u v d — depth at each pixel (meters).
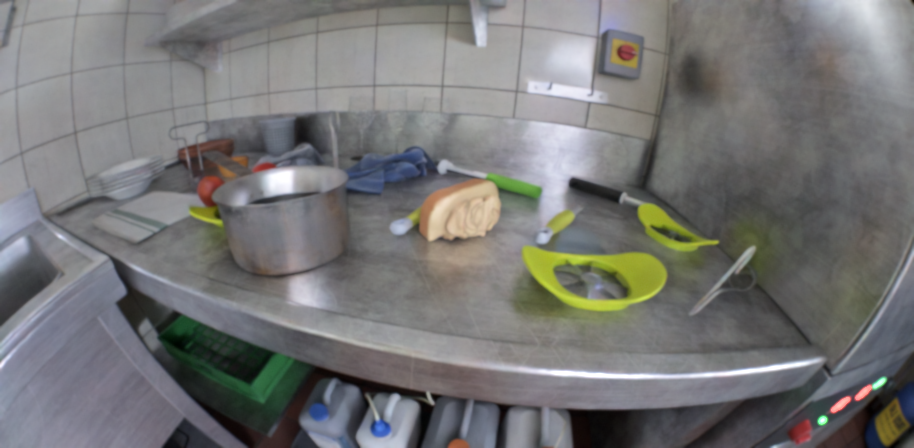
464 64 0.721
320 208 0.283
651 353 0.195
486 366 0.191
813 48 0.146
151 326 0.752
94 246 0.265
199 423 0.377
